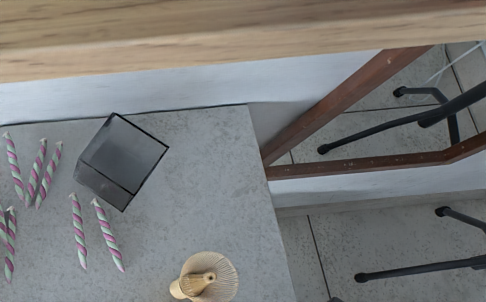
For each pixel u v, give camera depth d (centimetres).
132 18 16.2
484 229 125.5
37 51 16.0
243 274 62.8
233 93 67.0
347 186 121.7
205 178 66.7
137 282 62.8
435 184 127.9
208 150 67.8
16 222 65.5
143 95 65.1
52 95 62.9
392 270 132.0
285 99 70.3
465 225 144.1
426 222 144.6
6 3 16.5
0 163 68.0
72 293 62.6
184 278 57.5
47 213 65.7
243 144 68.0
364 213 145.8
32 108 65.9
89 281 63.0
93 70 17.4
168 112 69.7
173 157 67.7
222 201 65.7
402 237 143.4
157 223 65.0
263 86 65.8
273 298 61.9
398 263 141.3
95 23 16.2
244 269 63.0
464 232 143.5
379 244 143.0
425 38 17.3
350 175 112.2
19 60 16.3
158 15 16.2
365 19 16.1
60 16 16.3
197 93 66.0
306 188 120.0
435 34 17.1
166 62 17.3
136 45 16.1
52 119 69.7
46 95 62.7
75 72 17.4
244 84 64.7
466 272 140.1
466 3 16.1
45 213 65.8
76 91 62.4
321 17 16.1
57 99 64.1
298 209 137.5
